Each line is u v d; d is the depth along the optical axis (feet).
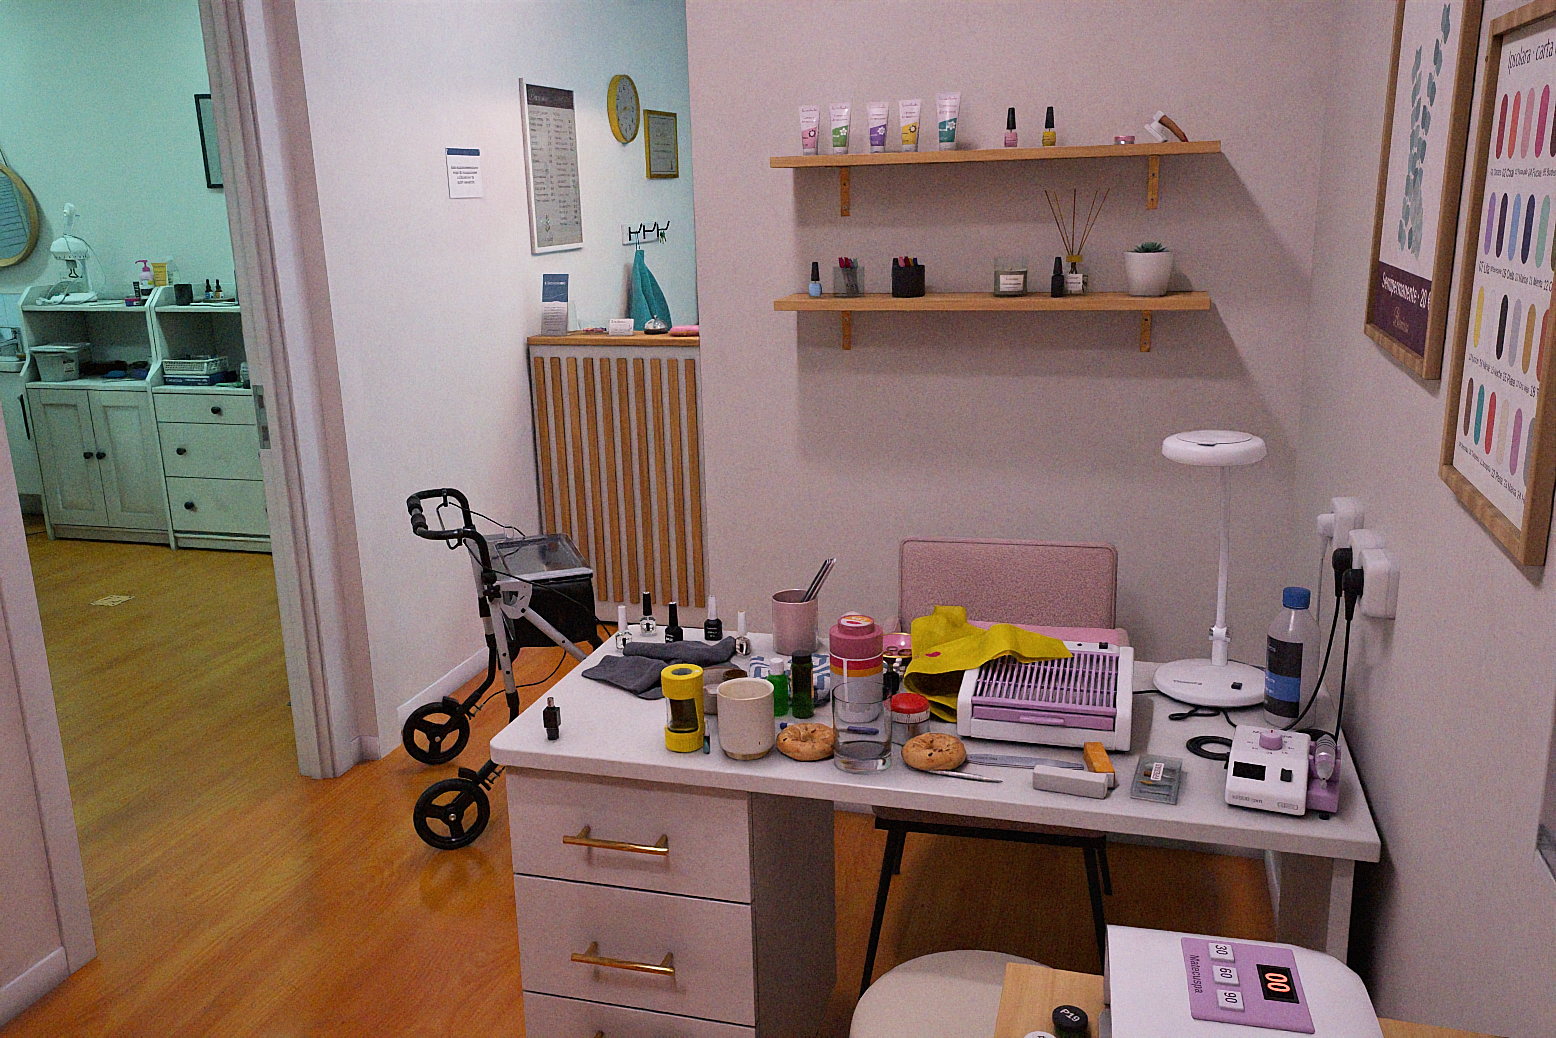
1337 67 7.982
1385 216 5.926
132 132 19.307
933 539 9.035
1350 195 7.168
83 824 10.835
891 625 8.905
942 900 9.303
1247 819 5.271
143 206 19.573
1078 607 8.822
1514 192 3.855
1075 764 5.762
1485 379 4.062
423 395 12.652
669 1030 6.332
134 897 9.684
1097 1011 3.572
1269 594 9.295
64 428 19.277
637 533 14.867
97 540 19.783
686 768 5.865
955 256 9.320
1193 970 3.192
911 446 9.757
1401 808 5.128
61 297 19.344
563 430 14.773
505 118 14.020
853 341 9.682
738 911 6.055
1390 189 5.840
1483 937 3.925
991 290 9.308
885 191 9.344
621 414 14.522
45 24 19.258
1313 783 5.355
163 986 8.590
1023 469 9.563
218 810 10.993
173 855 10.274
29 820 8.394
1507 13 3.931
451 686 13.369
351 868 9.980
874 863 9.825
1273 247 8.727
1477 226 4.231
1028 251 9.171
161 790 11.399
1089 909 9.150
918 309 8.867
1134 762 5.798
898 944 8.785
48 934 8.591
